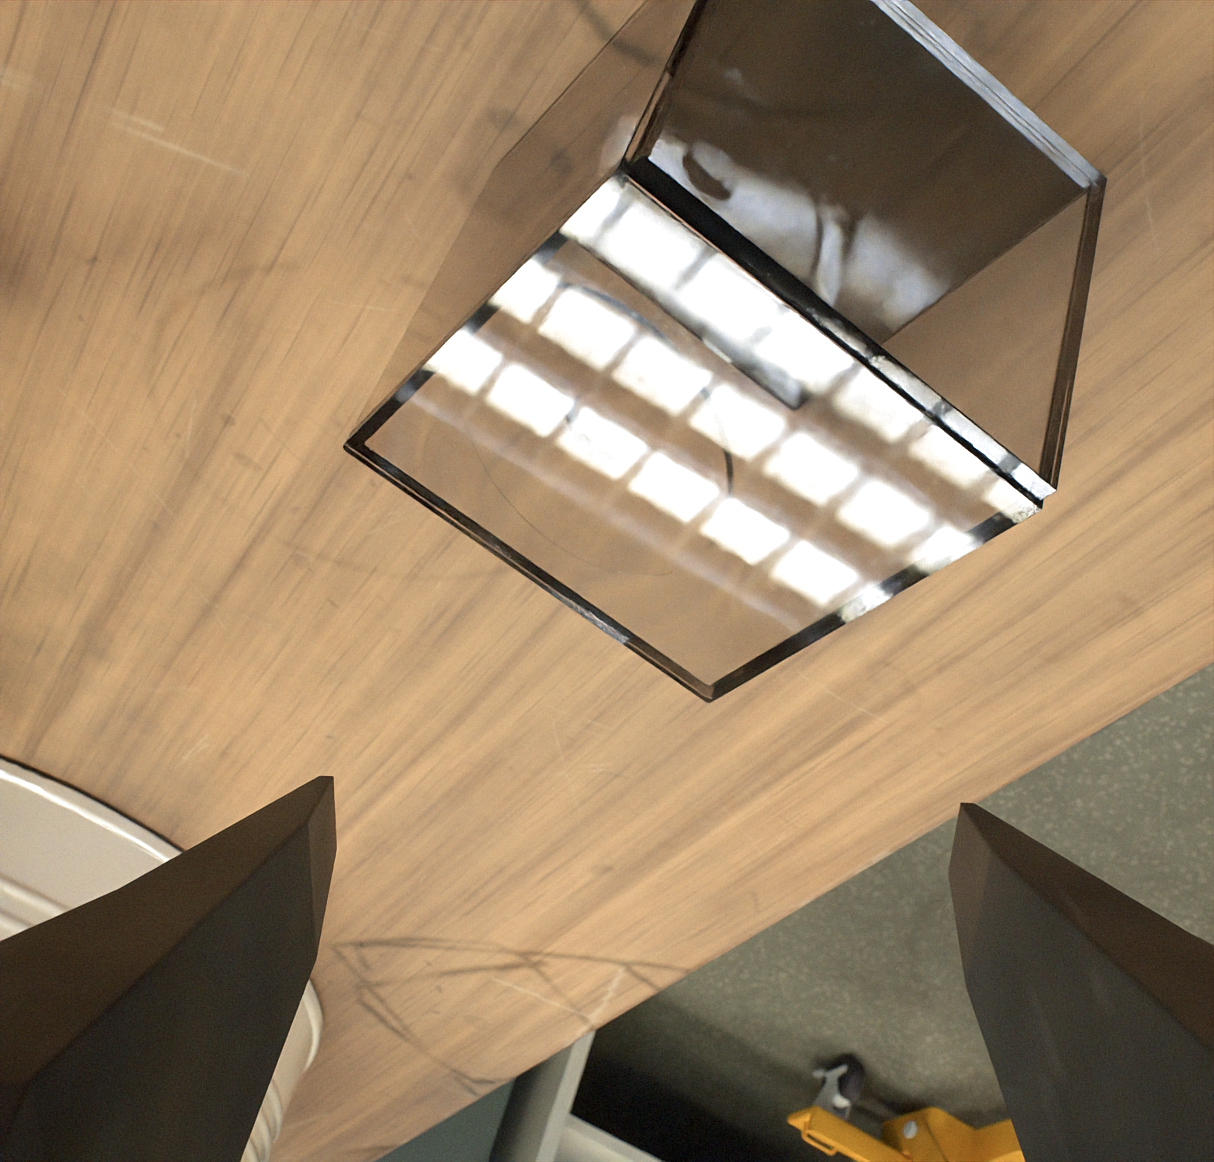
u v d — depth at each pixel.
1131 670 0.374
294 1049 0.605
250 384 0.384
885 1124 2.415
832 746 0.423
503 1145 2.258
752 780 0.443
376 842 0.522
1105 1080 0.148
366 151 0.326
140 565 0.448
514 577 0.409
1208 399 0.315
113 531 0.440
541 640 0.424
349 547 0.418
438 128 0.317
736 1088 2.546
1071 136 0.283
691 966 0.524
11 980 0.132
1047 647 0.376
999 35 0.273
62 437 0.417
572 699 0.439
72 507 0.437
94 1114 0.128
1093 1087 0.151
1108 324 0.309
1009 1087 0.171
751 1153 2.701
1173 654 0.366
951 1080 2.346
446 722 0.463
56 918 0.145
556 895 0.515
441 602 0.424
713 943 0.510
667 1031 2.471
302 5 0.306
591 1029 0.576
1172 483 0.332
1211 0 0.260
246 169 0.338
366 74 0.313
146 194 0.350
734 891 0.486
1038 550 0.355
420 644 0.439
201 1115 0.152
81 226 0.362
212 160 0.338
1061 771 1.788
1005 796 1.846
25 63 0.333
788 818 0.451
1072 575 0.357
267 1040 0.169
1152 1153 0.139
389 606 0.431
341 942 0.579
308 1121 0.710
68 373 0.399
